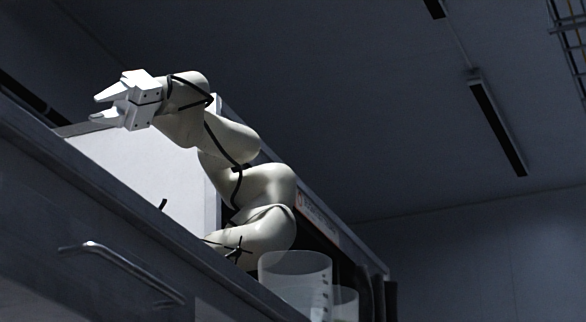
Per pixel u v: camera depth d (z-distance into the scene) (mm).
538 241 8299
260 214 2393
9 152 1143
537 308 8109
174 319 1394
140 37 6248
